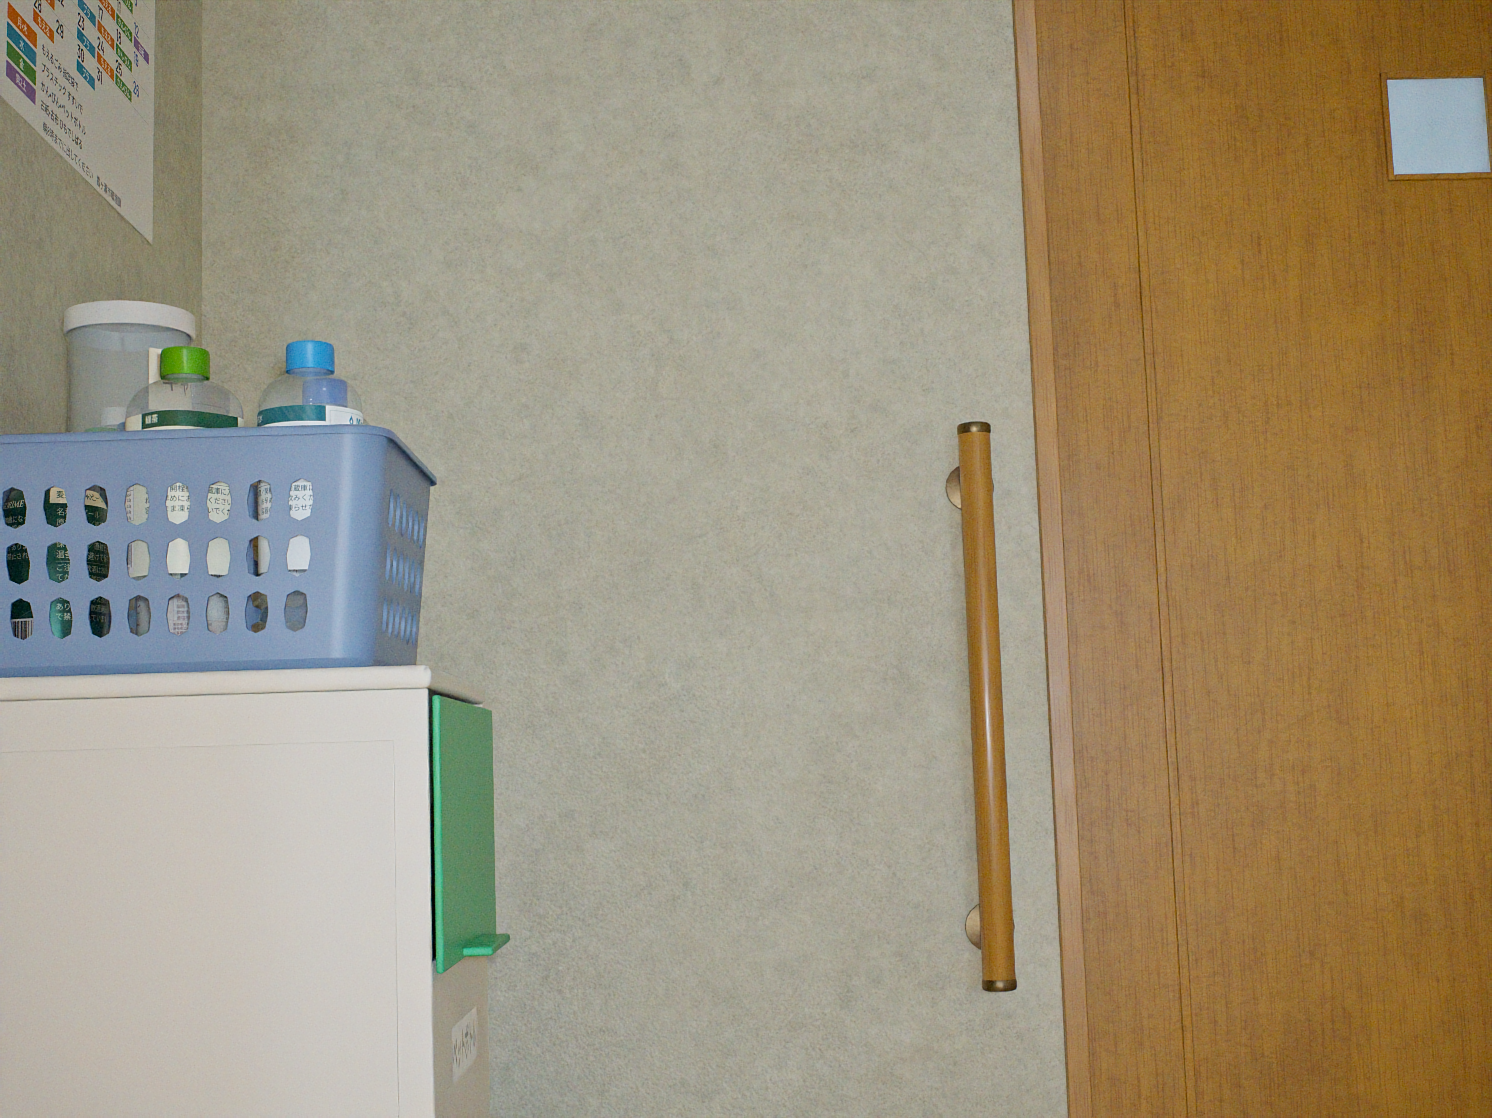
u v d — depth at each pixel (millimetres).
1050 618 2069
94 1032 1092
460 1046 1205
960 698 2070
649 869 2045
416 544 1309
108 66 1792
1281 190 2194
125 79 1845
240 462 1155
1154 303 2177
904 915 2043
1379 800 2116
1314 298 2180
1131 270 2175
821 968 2036
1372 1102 2078
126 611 1151
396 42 2147
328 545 1154
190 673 1117
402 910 1103
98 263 1751
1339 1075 2081
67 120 1671
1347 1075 2081
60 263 1647
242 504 1154
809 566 2085
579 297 2116
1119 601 2132
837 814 2054
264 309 2110
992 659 2004
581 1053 2022
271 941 1099
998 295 2122
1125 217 2182
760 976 2034
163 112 1980
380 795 1109
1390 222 2192
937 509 2094
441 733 1121
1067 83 2200
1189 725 2123
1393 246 2188
